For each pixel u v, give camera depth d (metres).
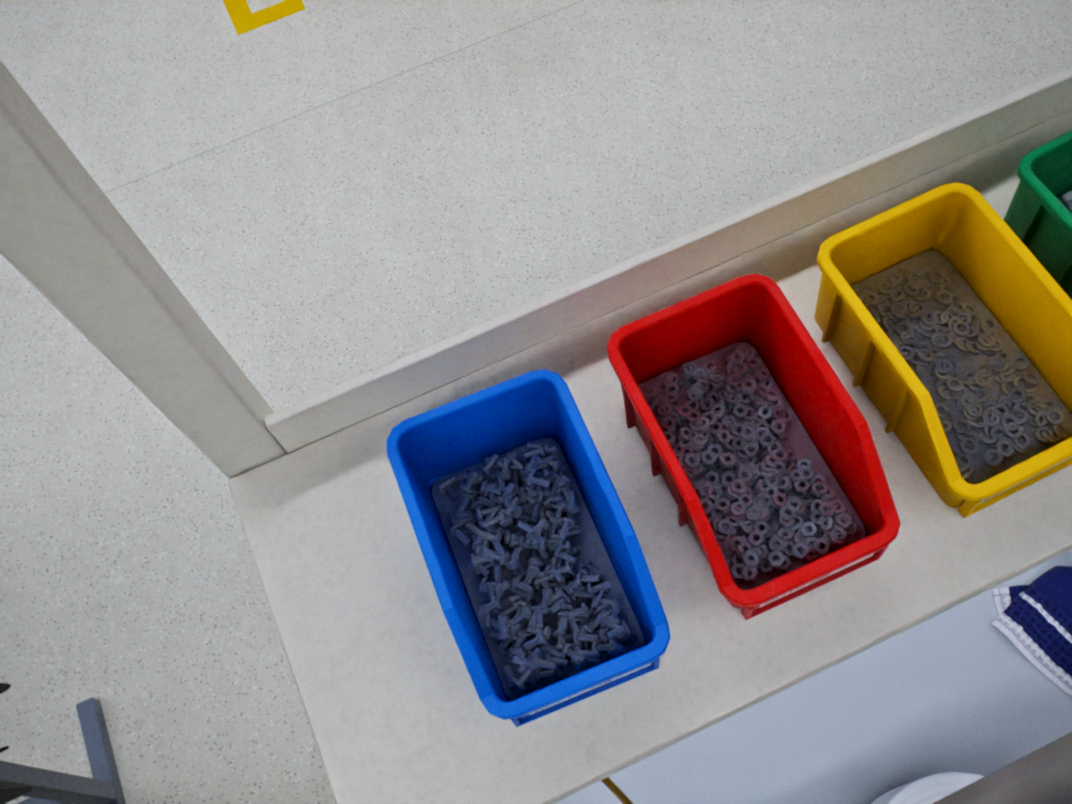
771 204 0.659
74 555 1.928
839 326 0.627
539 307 0.642
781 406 0.618
